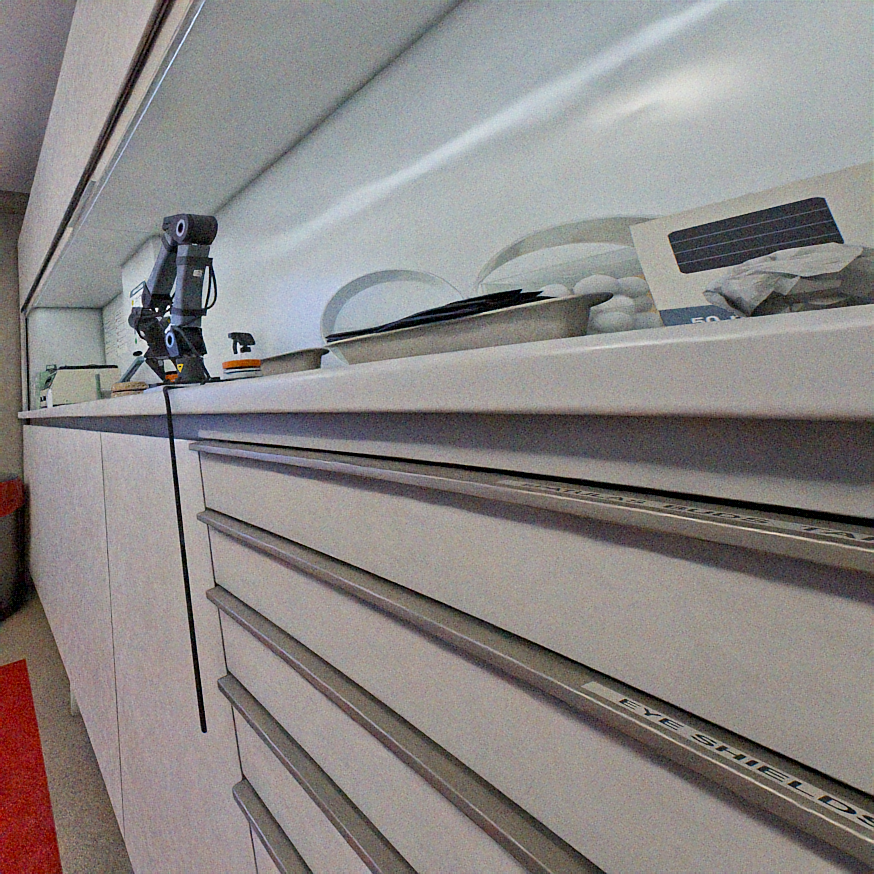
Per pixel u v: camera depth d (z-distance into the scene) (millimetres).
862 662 201
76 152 1282
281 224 1248
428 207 879
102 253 1890
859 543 188
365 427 370
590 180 691
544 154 735
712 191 609
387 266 950
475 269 806
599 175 685
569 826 276
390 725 349
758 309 226
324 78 983
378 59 953
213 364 1582
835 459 205
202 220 908
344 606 388
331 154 1093
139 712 838
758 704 219
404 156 926
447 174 852
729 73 610
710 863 238
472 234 811
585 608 255
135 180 1314
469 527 297
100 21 1047
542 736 279
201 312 956
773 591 212
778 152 579
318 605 414
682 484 232
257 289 1345
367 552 364
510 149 772
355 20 856
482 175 803
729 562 218
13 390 2654
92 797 1168
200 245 920
